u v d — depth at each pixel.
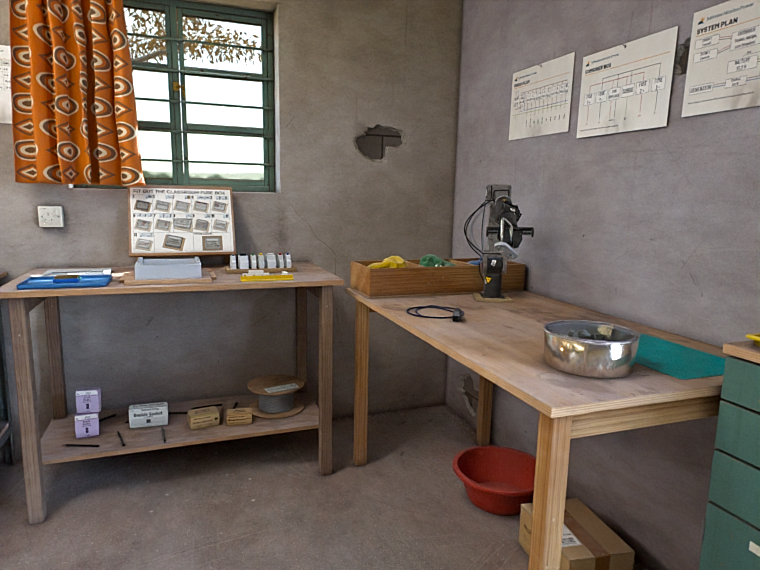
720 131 1.505
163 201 2.398
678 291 1.653
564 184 2.113
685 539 1.665
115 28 2.175
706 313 1.565
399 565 1.787
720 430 1.195
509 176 2.456
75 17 2.120
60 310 2.393
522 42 2.330
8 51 2.174
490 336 1.580
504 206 1.843
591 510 2.047
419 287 2.174
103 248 2.409
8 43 2.174
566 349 1.249
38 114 2.140
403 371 3.028
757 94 1.404
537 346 1.485
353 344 2.899
